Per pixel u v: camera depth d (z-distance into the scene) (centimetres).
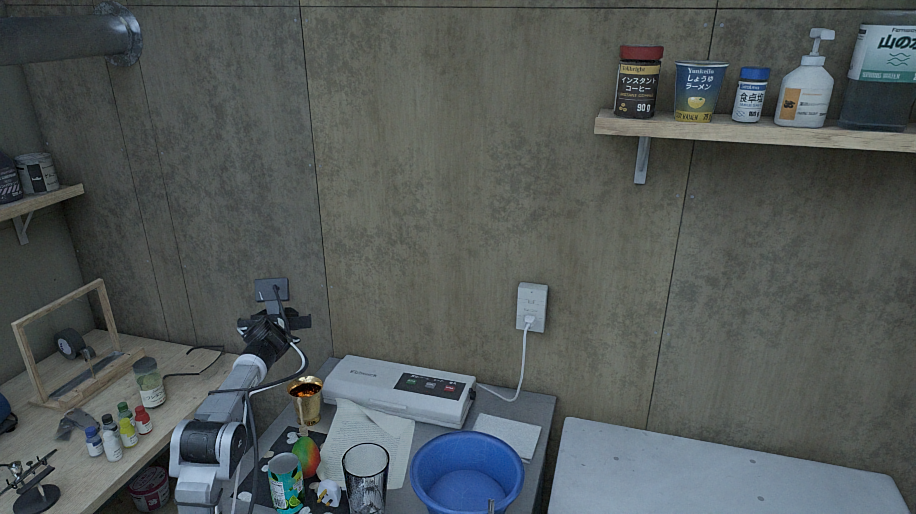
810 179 120.7
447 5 127.6
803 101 105.0
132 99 160.5
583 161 132.4
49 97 168.3
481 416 147.9
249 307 178.0
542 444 141.2
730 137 104.6
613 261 139.6
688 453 138.5
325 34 137.9
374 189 150.2
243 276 173.9
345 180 151.5
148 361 158.1
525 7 124.4
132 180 171.6
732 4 112.7
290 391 145.4
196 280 179.8
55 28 133.1
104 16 147.9
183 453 86.3
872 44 98.5
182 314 187.2
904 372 130.5
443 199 145.8
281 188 158.0
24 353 154.4
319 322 172.5
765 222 126.4
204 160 161.6
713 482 130.2
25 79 168.3
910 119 111.8
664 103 122.9
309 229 160.6
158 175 168.1
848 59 110.8
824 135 100.3
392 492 127.4
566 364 154.3
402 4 130.2
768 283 131.3
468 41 129.3
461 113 136.0
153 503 202.1
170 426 154.4
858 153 116.4
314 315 172.0
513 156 136.5
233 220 166.8
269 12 139.7
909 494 141.3
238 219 166.2
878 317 127.5
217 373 176.3
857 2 107.1
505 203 141.6
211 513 83.0
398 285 159.5
